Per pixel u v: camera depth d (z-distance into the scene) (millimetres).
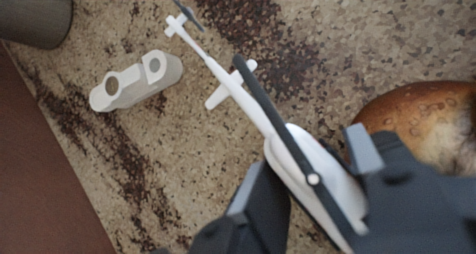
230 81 109
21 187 254
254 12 199
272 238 82
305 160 81
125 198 260
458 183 53
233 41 207
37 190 261
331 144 175
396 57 159
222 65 212
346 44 171
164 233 238
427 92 122
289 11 187
